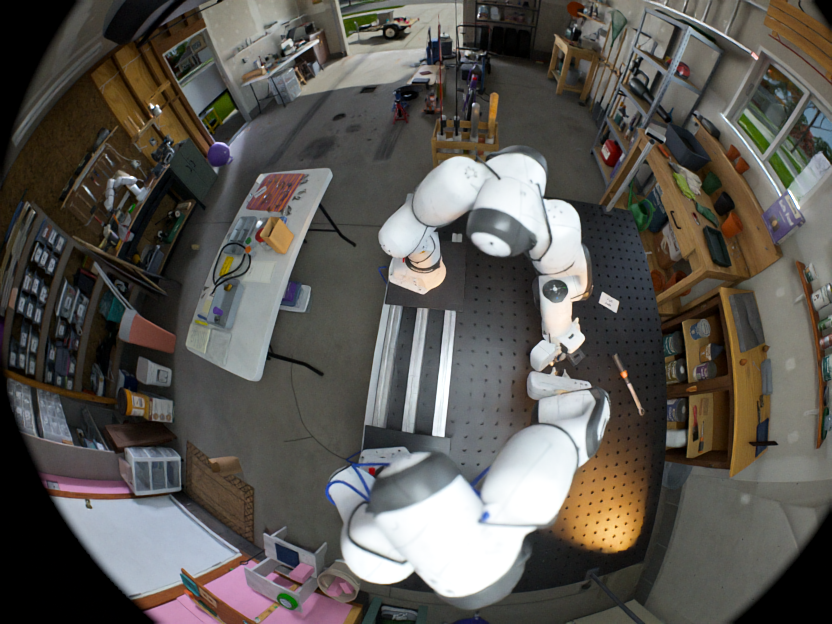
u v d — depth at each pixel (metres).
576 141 2.606
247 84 2.915
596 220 1.159
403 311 0.976
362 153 2.526
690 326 1.103
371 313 1.731
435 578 0.127
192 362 1.500
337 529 1.022
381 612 0.643
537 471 0.203
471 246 1.100
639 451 0.664
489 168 0.412
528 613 0.605
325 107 3.157
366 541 0.172
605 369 0.838
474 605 0.103
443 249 1.042
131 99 0.985
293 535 0.945
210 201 2.405
